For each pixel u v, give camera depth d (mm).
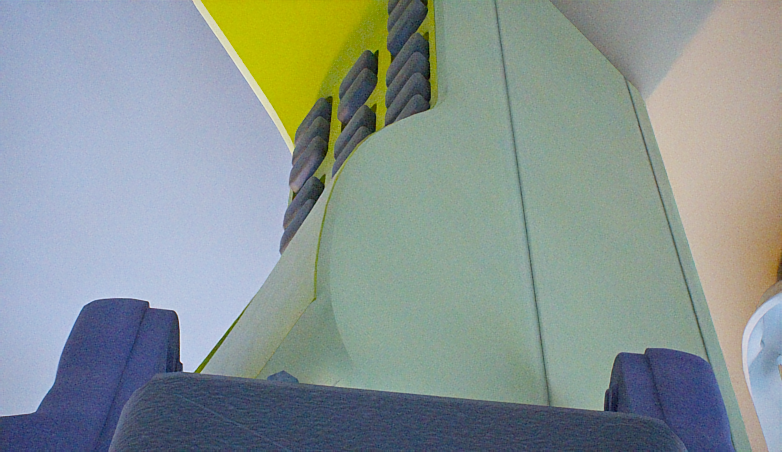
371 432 104
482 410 108
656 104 423
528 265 263
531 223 279
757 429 444
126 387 200
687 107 423
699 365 218
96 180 429
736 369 440
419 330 214
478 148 286
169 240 433
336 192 231
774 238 431
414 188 248
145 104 424
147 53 421
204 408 105
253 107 424
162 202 430
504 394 220
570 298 267
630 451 105
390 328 207
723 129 424
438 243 240
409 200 243
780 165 426
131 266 435
